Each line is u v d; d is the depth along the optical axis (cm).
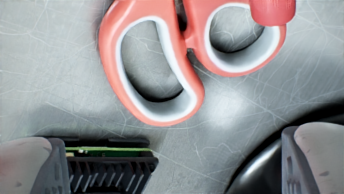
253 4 29.1
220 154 38.3
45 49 29.8
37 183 11.9
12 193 11.4
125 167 34.0
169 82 33.5
